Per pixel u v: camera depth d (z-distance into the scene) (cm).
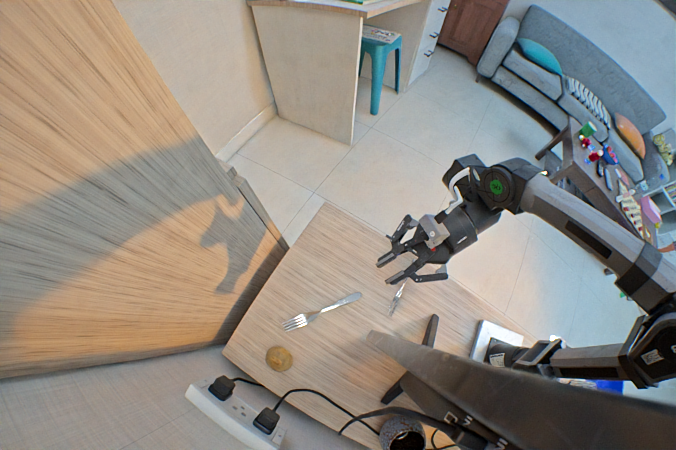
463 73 144.3
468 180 29.8
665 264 9.0
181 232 23.0
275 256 55.0
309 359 44.9
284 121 120.5
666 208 101.7
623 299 105.4
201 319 37.4
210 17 45.7
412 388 29.9
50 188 7.2
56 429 7.8
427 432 42.0
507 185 22.5
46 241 8.2
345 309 47.3
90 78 5.9
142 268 19.6
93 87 6.4
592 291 105.3
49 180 6.9
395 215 108.8
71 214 9.5
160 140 14.0
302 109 106.1
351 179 112.2
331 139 117.8
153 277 21.9
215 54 61.1
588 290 105.3
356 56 62.8
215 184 24.0
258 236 41.7
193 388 27.3
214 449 21.4
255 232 39.8
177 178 18.3
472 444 11.3
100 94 7.1
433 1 63.0
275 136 117.6
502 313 100.4
